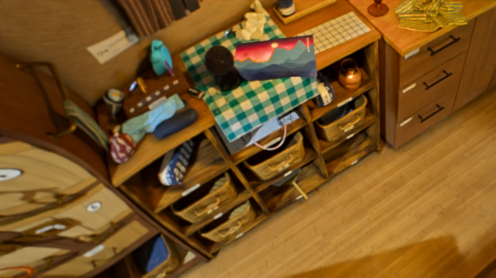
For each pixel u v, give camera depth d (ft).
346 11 4.734
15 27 3.201
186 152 4.549
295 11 4.706
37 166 2.828
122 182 3.594
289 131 4.853
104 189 3.410
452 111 7.199
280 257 6.007
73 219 3.394
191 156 4.646
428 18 4.832
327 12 4.724
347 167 6.659
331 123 5.773
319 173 6.533
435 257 6.013
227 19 4.567
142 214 4.112
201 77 4.138
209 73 4.169
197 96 3.952
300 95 4.374
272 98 4.117
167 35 4.133
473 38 5.629
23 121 2.700
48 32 3.272
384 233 6.221
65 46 3.383
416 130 6.763
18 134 2.599
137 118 3.711
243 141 4.764
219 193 4.922
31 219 3.157
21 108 2.799
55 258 3.638
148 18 3.560
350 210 6.437
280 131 4.851
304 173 6.533
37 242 3.376
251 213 5.882
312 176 6.502
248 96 3.978
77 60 3.509
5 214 3.029
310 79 4.285
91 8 3.278
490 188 6.670
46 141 2.708
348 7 4.776
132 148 3.535
